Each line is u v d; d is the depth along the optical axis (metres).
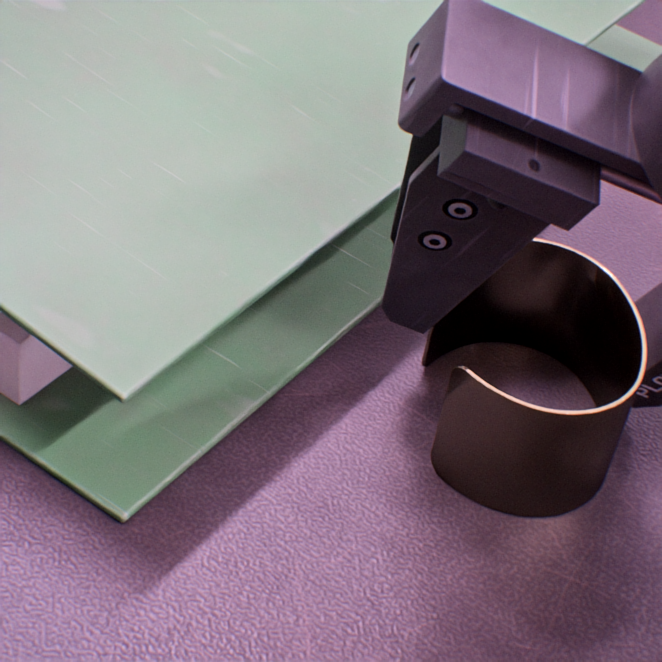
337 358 0.428
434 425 0.413
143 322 0.362
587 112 0.326
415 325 0.400
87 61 0.429
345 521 0.383
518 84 0.321
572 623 0.367
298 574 0.368
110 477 0.380
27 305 0.358
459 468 0.390
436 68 0.316
